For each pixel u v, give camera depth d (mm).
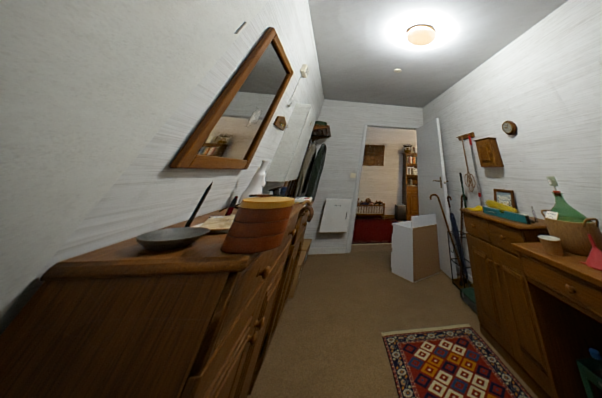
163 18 483
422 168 3179
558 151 1391
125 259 407
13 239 321
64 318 354
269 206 514
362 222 4111
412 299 1648
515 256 1185
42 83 317
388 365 1076
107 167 431
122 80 425
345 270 2096
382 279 1943
